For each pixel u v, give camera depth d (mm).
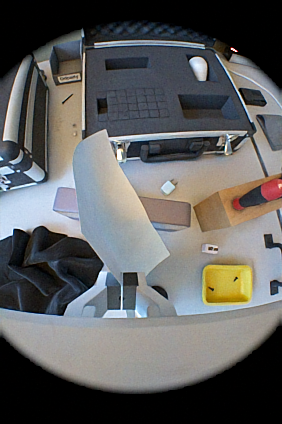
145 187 396
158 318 60
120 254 286
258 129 456
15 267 290
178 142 347
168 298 339
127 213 251
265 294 346
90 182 209
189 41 401
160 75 367
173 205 260
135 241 294
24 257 324
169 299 339
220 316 60
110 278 98
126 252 297
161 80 363
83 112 326
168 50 396
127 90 351
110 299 93
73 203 254
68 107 444
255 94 470
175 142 346
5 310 56
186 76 371
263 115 443
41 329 50
